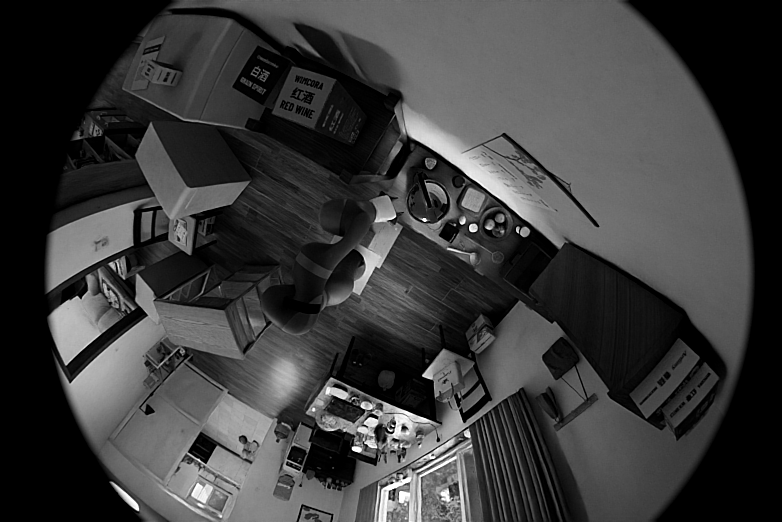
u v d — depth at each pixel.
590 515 0.656
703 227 0.143
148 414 2.068
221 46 0.347
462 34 0.196
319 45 0.441
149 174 1.261
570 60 0.137
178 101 0.383
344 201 0.760
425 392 2.894
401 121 0.771
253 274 2.256
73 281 0.851
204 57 0.341
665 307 0.395
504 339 2.298
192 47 0.321
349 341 2.827
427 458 2.239
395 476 2.489
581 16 0.082
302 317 0.768
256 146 1.987
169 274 2.010
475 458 1.566
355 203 0.775
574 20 0.090
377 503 2.436
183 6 0.239
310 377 3.144
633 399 0.407
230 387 3.482
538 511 0.874
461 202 1.317
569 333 0.674
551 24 0.111
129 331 1.824
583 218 0.503
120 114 1.509
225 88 0.469
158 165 1.237
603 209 0.376
